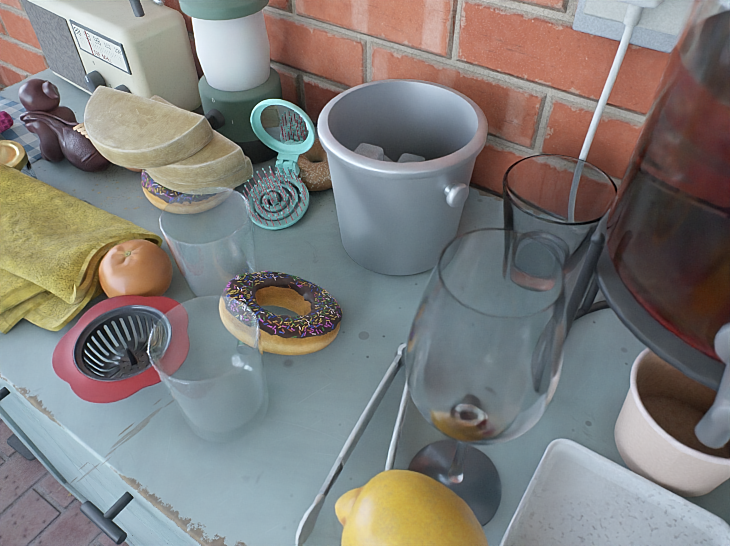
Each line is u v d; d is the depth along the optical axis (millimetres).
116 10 694
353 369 500
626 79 505
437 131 579
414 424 463
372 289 563
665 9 436
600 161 566
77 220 604
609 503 414
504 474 434
